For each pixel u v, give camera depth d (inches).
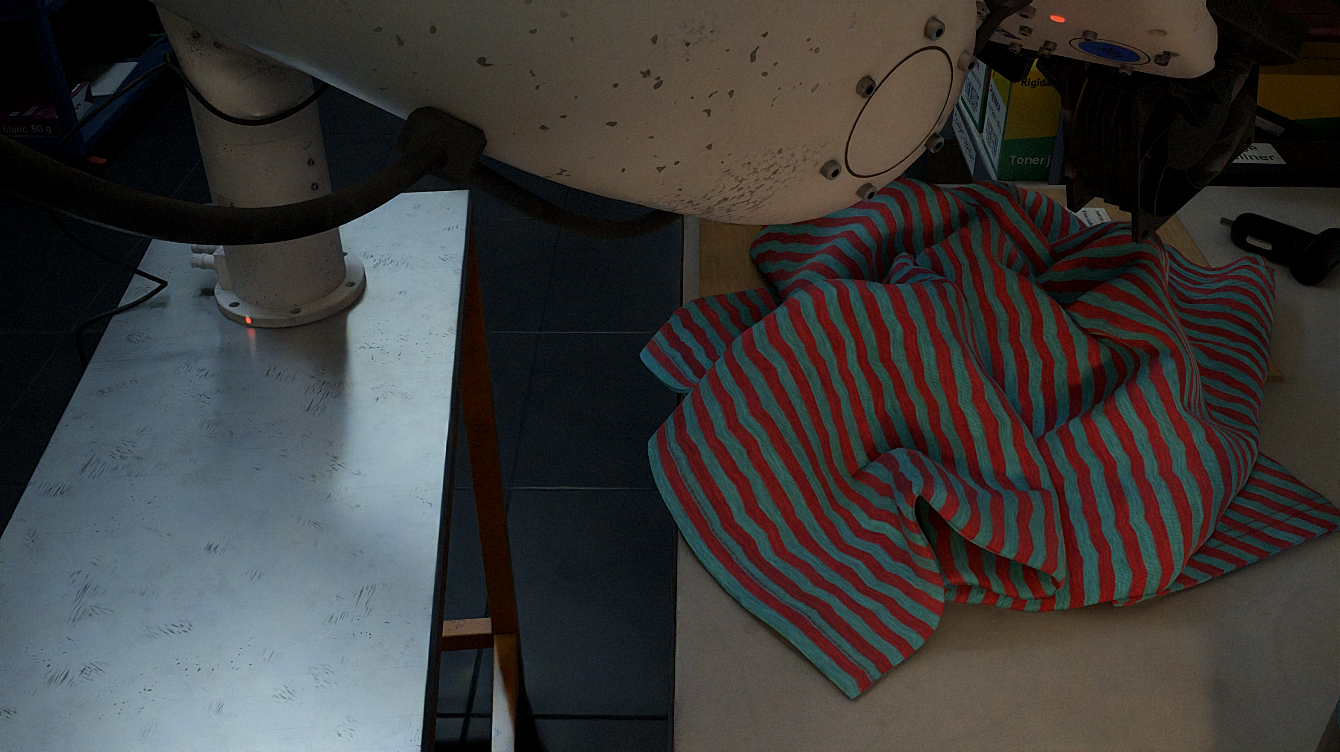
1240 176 35.63
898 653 18.72
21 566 30.84
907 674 18.59
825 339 21.54
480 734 61.58
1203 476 20.21
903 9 9.10
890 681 18.49
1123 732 17.65
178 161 116.54
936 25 9.34
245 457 34.39
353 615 29.44
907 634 18.97
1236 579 20.15
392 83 7.78
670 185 8.98
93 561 30.98
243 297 40.30
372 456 34.40
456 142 7.96
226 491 33.20
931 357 21.15
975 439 21.24
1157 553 19.44
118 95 35.94
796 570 20.20
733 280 27.78
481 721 62.25
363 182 6.70
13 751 26.15
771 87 8.63
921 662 18.78
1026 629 19.31
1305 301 27.21
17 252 102.43
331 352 38.66
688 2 7.72
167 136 121.31
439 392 36.86
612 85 7.91
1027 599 19.50
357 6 7.30
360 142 119.51
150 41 128.07
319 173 38.87
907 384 21.56
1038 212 28.14
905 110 9.83
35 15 100.59
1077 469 21.21
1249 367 23.48
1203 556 20.34
